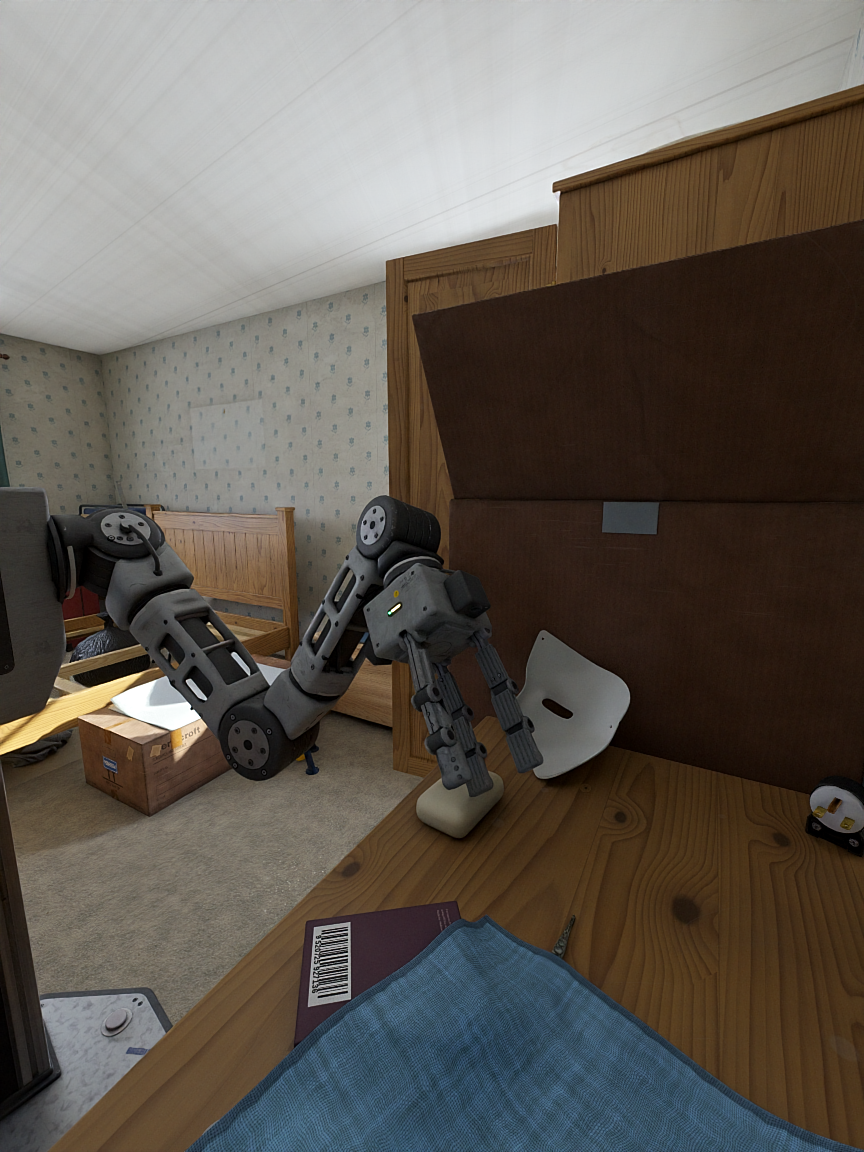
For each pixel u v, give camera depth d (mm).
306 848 1689
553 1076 252
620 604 589
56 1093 787
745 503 512
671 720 580
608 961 316
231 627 3126
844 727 497
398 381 1359
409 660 425
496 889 373
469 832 435
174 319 3404
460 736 445
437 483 1360
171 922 1400
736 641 533
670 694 576
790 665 512
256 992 297
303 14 1226
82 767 2186
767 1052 265
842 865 396
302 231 2251
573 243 1099
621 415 516
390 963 285
